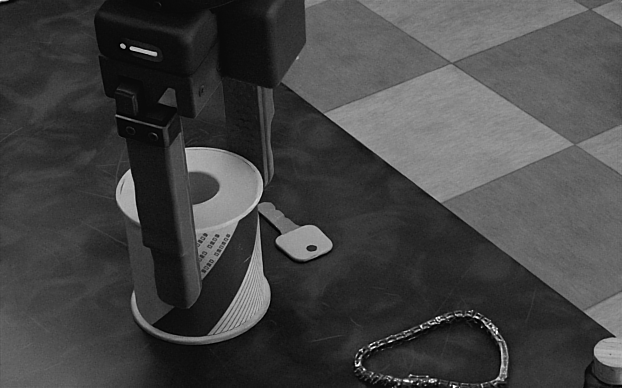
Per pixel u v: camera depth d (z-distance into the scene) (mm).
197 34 568
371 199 778
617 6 2719
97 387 669
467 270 729
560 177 2298
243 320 696
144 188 617
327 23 2695
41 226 766
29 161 814
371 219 764
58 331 701
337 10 2732
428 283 722
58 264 741
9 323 706
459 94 2494
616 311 2043
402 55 2599
